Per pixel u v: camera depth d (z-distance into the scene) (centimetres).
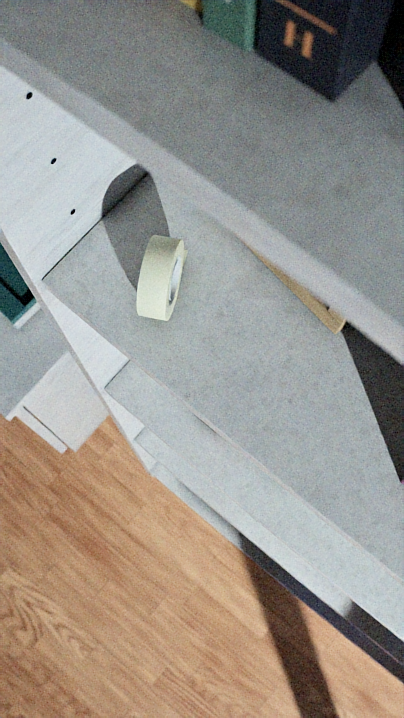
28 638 136.2
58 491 145.0
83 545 141.7
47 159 41.4
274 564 131.4
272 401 47.8
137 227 51.8
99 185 48.7
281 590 138.3
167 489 144.8
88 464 146.6
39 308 106.5
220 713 131.3
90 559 140.8
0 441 148.3
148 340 49.2
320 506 45.6
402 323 17.3
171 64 19.8
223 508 105.1
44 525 143.0
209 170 18.7
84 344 66.3
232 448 77.3
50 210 45.6
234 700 132.0
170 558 140.6
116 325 49.6
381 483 46.0
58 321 58.2
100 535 142.2
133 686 133.2
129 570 140.0
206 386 48.2
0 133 36.1
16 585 139.4
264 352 48.8
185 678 133.5
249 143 18.9
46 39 20.2
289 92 19.4
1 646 135.7
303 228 18.1
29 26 20.4
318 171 18.6
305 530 74.5
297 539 74.3
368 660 133.7
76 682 133.5
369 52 18.7
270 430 47.2
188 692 132.7
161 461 107.4
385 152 18.8
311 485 46.1
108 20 20.4
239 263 50.8
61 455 147.3
